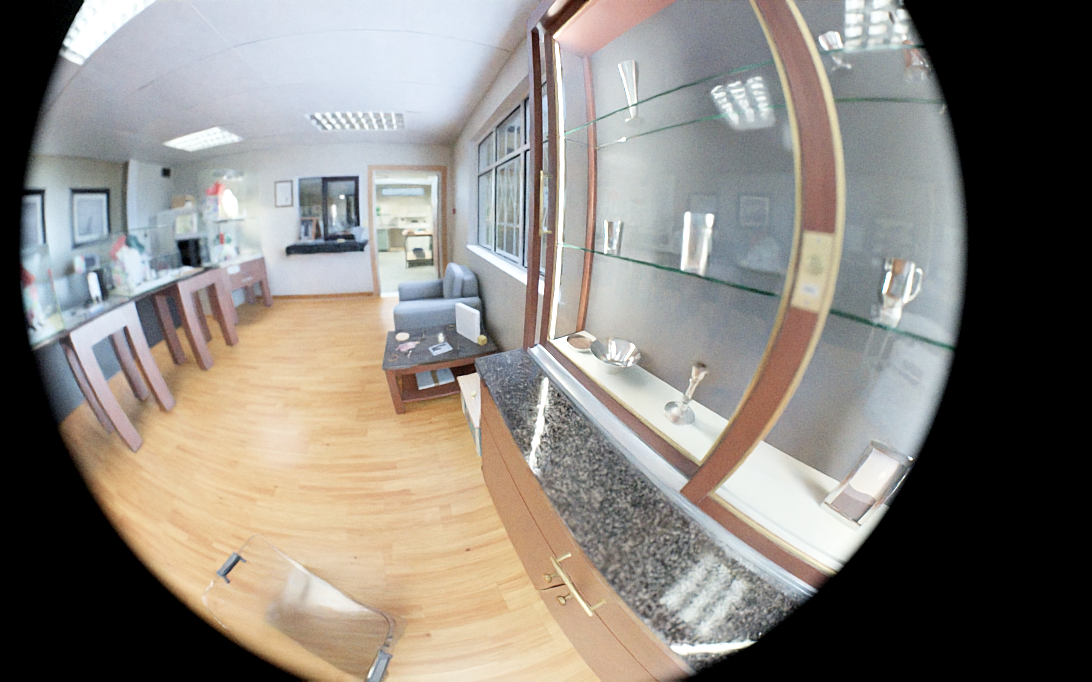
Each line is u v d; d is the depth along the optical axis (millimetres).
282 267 2583
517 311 1332
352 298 3052
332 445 815
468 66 1333
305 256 2721
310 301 2760
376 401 1252
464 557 372
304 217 2678
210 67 499
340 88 1379
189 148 1246
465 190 2541
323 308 2600
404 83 1488
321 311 2503
